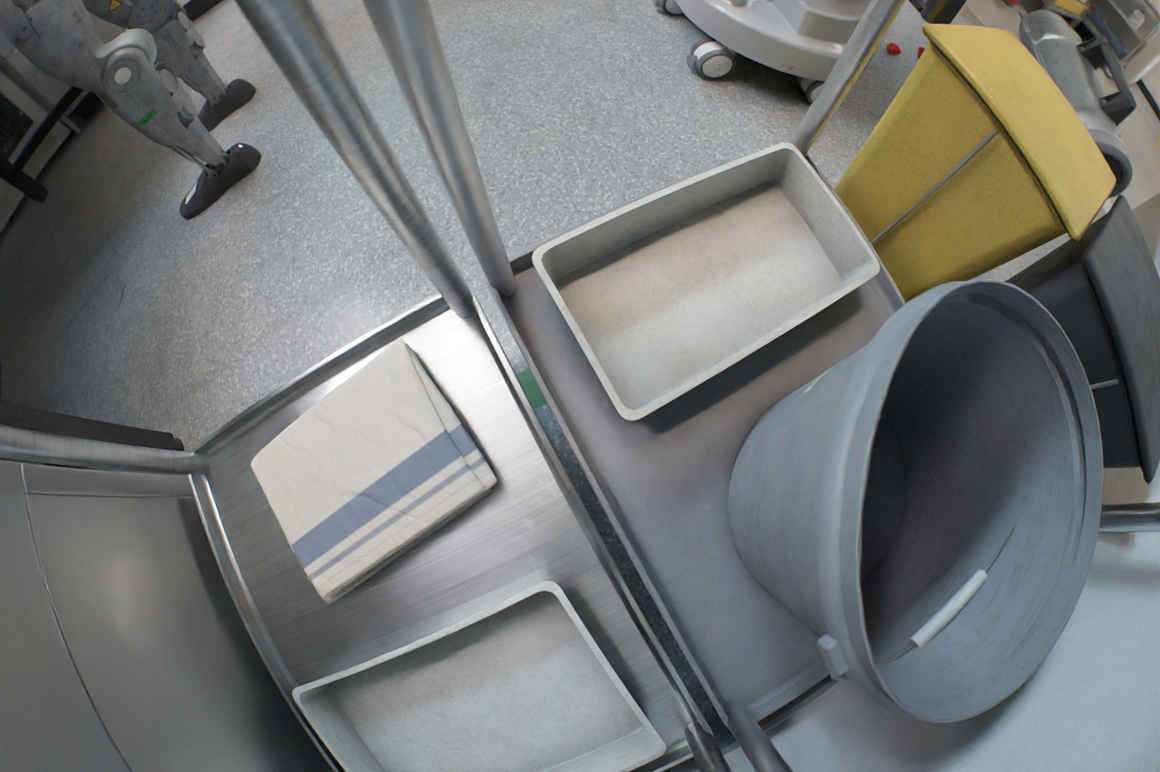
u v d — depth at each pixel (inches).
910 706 6.27
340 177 25.61
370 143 7.52
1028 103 8.46
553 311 17.66
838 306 17.77
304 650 15.10
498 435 16.83
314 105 5.96
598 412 16.98
